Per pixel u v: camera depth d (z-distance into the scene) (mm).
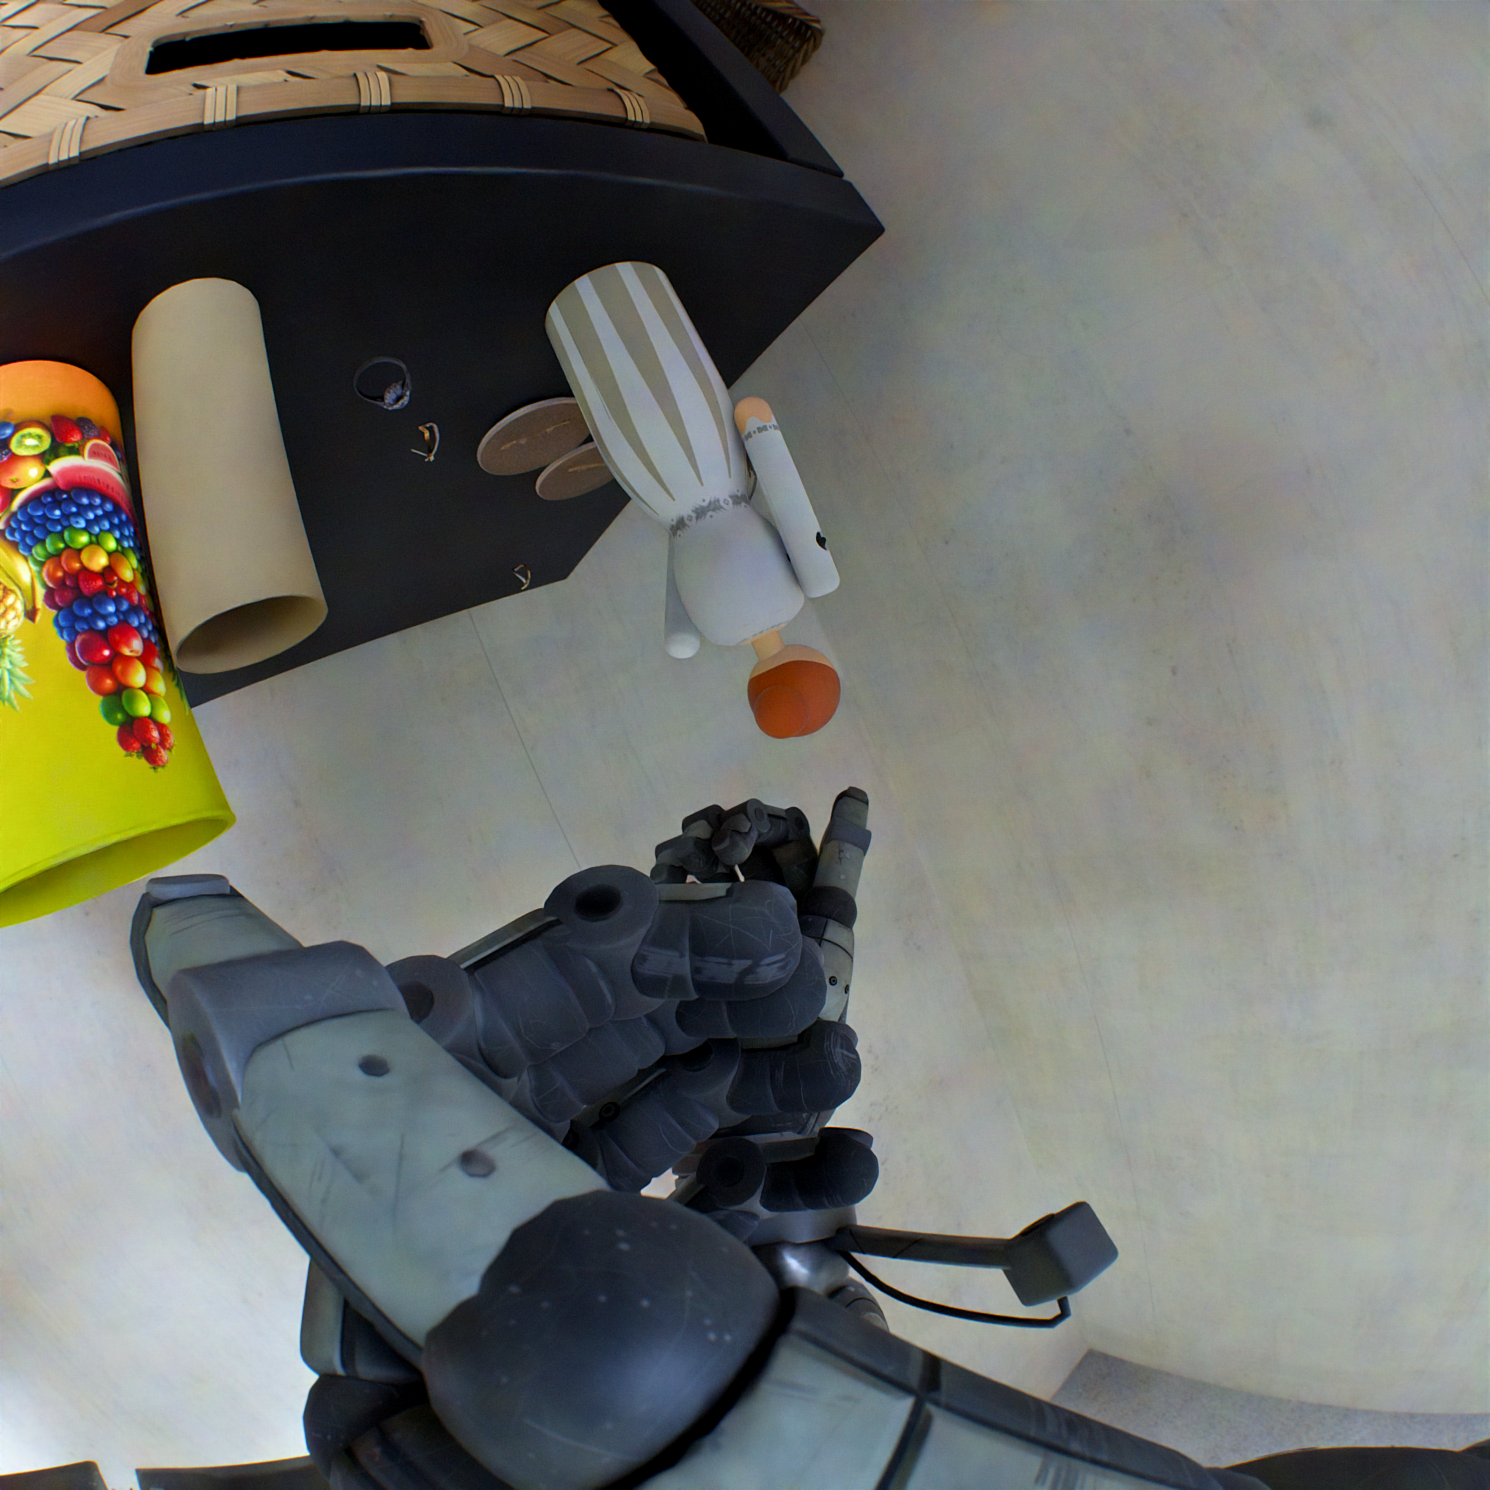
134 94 74
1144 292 366
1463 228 152
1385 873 346
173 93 81
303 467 208
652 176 153
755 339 276
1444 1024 299
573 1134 83
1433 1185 284
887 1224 631
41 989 286
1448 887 297
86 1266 219
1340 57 147
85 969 315
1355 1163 372
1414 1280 272
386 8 122
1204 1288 553
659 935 71
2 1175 204
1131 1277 669
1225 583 408
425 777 507
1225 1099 508
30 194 56
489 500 324
